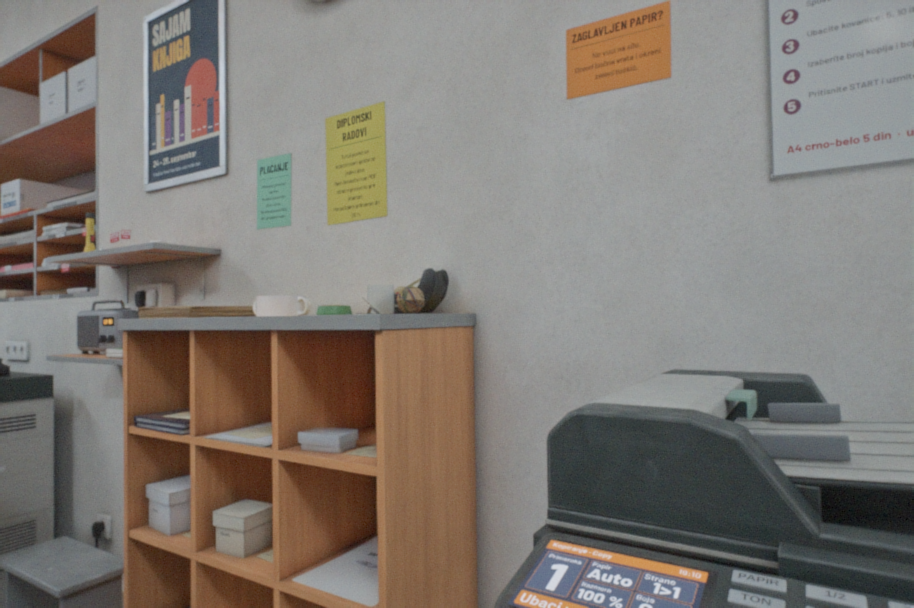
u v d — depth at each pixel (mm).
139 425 1474
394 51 1453
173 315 1418
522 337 1254
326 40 1581
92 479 2232
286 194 1659
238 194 1776
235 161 1785
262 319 1194
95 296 2245
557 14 1218
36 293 2512
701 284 1060
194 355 1346
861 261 931
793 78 978
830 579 435
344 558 1265
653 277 1106
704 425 508
